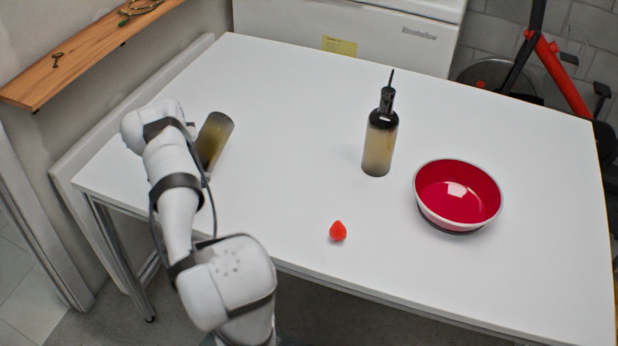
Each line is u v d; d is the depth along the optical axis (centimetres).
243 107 126.4
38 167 117.3
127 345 145.4
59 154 124.5
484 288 87.3
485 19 212.9
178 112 69.1
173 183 58.2
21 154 109.7
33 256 130.5
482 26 216.0
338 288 92.5
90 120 134.0
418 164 112.9
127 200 99.6
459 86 140.2
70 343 142.9
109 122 137.1
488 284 88.0
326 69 142.8
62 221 132.8
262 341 61.6
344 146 116.4
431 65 171.7
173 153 62.0
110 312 154.0
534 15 169.2
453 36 160.4
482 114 130.0
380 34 171.1
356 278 88.3
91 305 154.7
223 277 48.4
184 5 162.9
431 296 85.8
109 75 136.4
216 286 47.9
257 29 189.8
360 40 176.0
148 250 166.3
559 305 84.2
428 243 95.2
